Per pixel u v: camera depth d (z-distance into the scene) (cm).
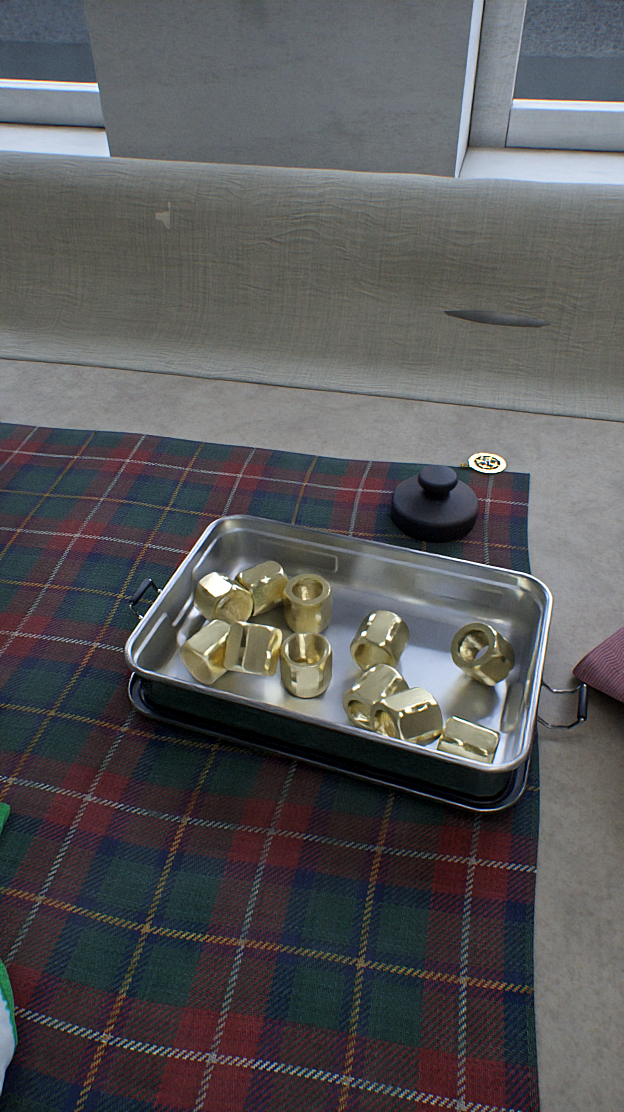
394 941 39.8
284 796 46.2
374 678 48.7
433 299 89.1
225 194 89.9
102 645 55.6
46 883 42.3
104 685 52.8
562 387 83.8
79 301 96.9
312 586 56.6
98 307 96.5
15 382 86.0
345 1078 35.3
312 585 56.5
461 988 38.1
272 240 89.7
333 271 89.9
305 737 46.7
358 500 68.6
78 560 62.7
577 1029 36.8
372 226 86.9
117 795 46.3
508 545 63.7
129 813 45.4
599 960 39.2
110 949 39.6
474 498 65.3
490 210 84.5
